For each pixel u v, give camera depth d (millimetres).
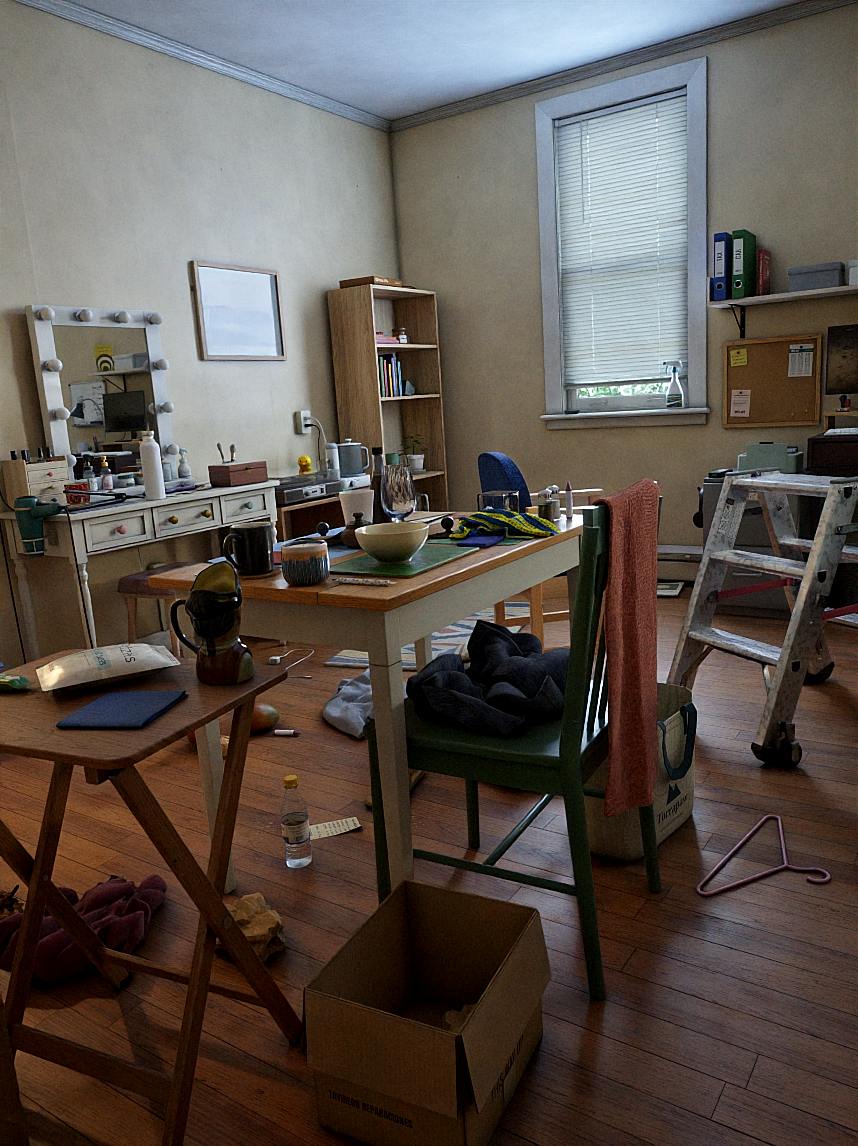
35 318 3235
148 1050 1485
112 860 2131
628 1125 1271
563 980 1591
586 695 1489
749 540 3833
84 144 3453
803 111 3878
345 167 4763
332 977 1322
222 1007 1580
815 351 4041
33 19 3249
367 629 1536
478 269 4931
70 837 2263
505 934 1449
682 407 4415
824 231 3930
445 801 2324
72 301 3452
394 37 3844
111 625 3695
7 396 3254
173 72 3785
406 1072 1188
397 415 5241
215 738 1880
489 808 2268
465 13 3650
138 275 3700
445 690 1585
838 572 3796
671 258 4349
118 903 1810
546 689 1583
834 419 3959
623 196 4420
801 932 1682
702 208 4180
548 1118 1292
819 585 2371
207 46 3807
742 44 3958
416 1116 1211
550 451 4915
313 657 3727
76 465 3422
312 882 1973
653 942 1682
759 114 3978
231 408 4183
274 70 4129
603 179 4459
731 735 2627
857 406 4002
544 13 3702
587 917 1504
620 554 1439
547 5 3626
